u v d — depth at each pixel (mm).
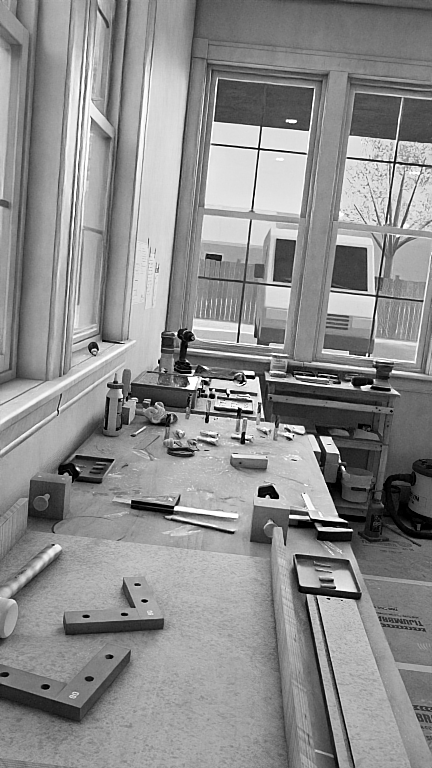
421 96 4477
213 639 1099
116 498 1727
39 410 1729
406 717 981
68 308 1903
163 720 890
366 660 1089
